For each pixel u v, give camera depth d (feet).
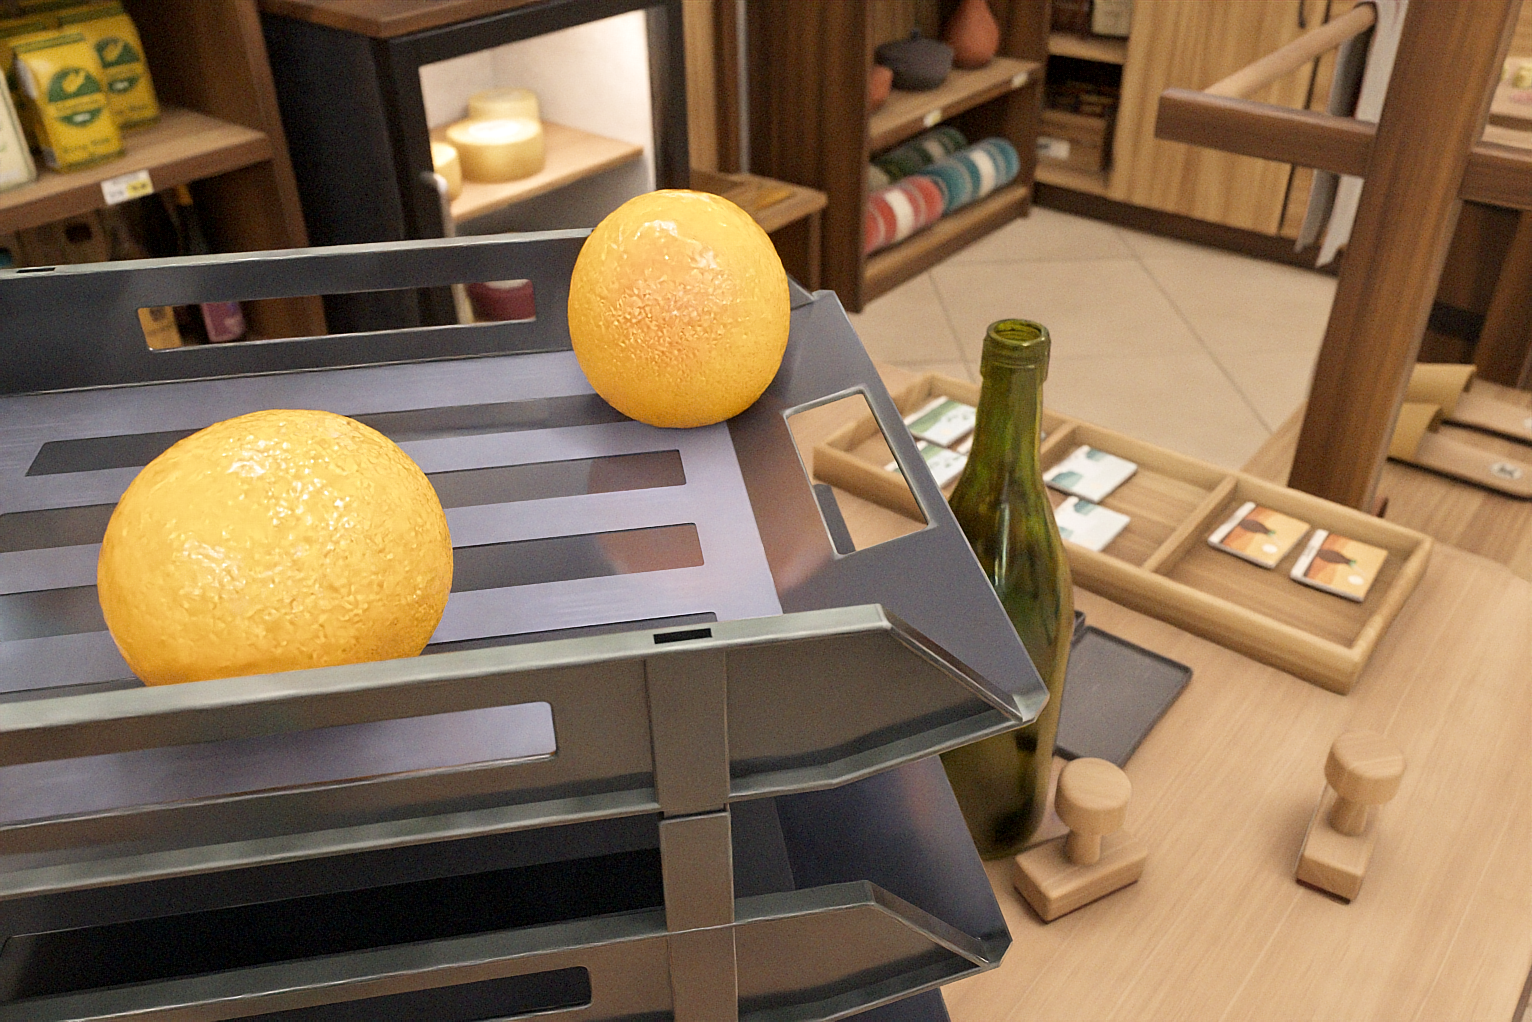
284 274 1.550
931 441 3.225
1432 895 2.073
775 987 1.176
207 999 1.029
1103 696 2.468
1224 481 2.962
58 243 6.565
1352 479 3.223
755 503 1.352
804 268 10.466
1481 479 4.577
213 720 0.900
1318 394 3.182
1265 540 2.829
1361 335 3.049
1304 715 2.432
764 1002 1.185
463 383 1.590
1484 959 1.970
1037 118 12.075
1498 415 4.960
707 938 1.091
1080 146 12.613
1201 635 2.624
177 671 0.944
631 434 1.480
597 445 1.459
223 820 0.952
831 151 10.181
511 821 0.981
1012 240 12.157
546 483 1.395
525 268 1.599
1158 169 11.693
